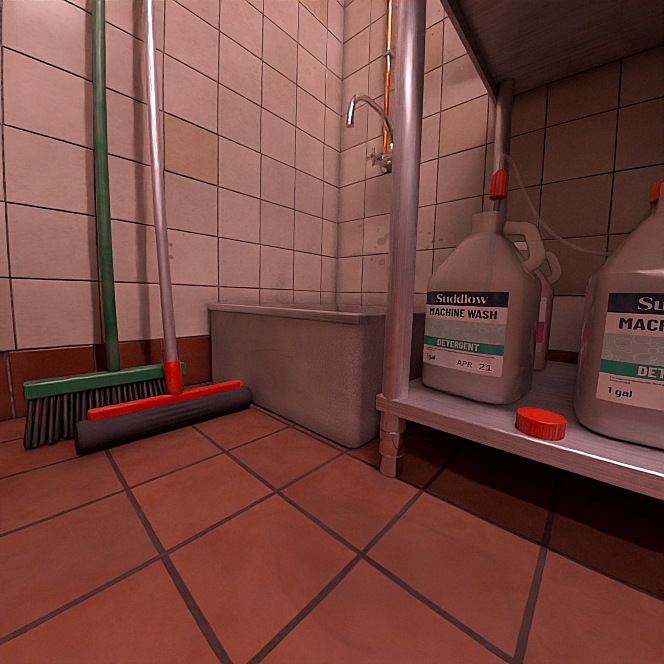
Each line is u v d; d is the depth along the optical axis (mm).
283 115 1033
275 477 445
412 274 418
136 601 250
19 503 359
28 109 567
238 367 785
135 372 605
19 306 591
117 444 521
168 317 597
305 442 557
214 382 891
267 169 1008
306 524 352
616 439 314
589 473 282
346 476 453
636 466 260
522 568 294
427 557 308
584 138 719
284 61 1012
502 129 764
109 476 428
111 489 399
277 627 236
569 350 773
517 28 600
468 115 904
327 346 554
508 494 414
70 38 599
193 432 581
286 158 1063
